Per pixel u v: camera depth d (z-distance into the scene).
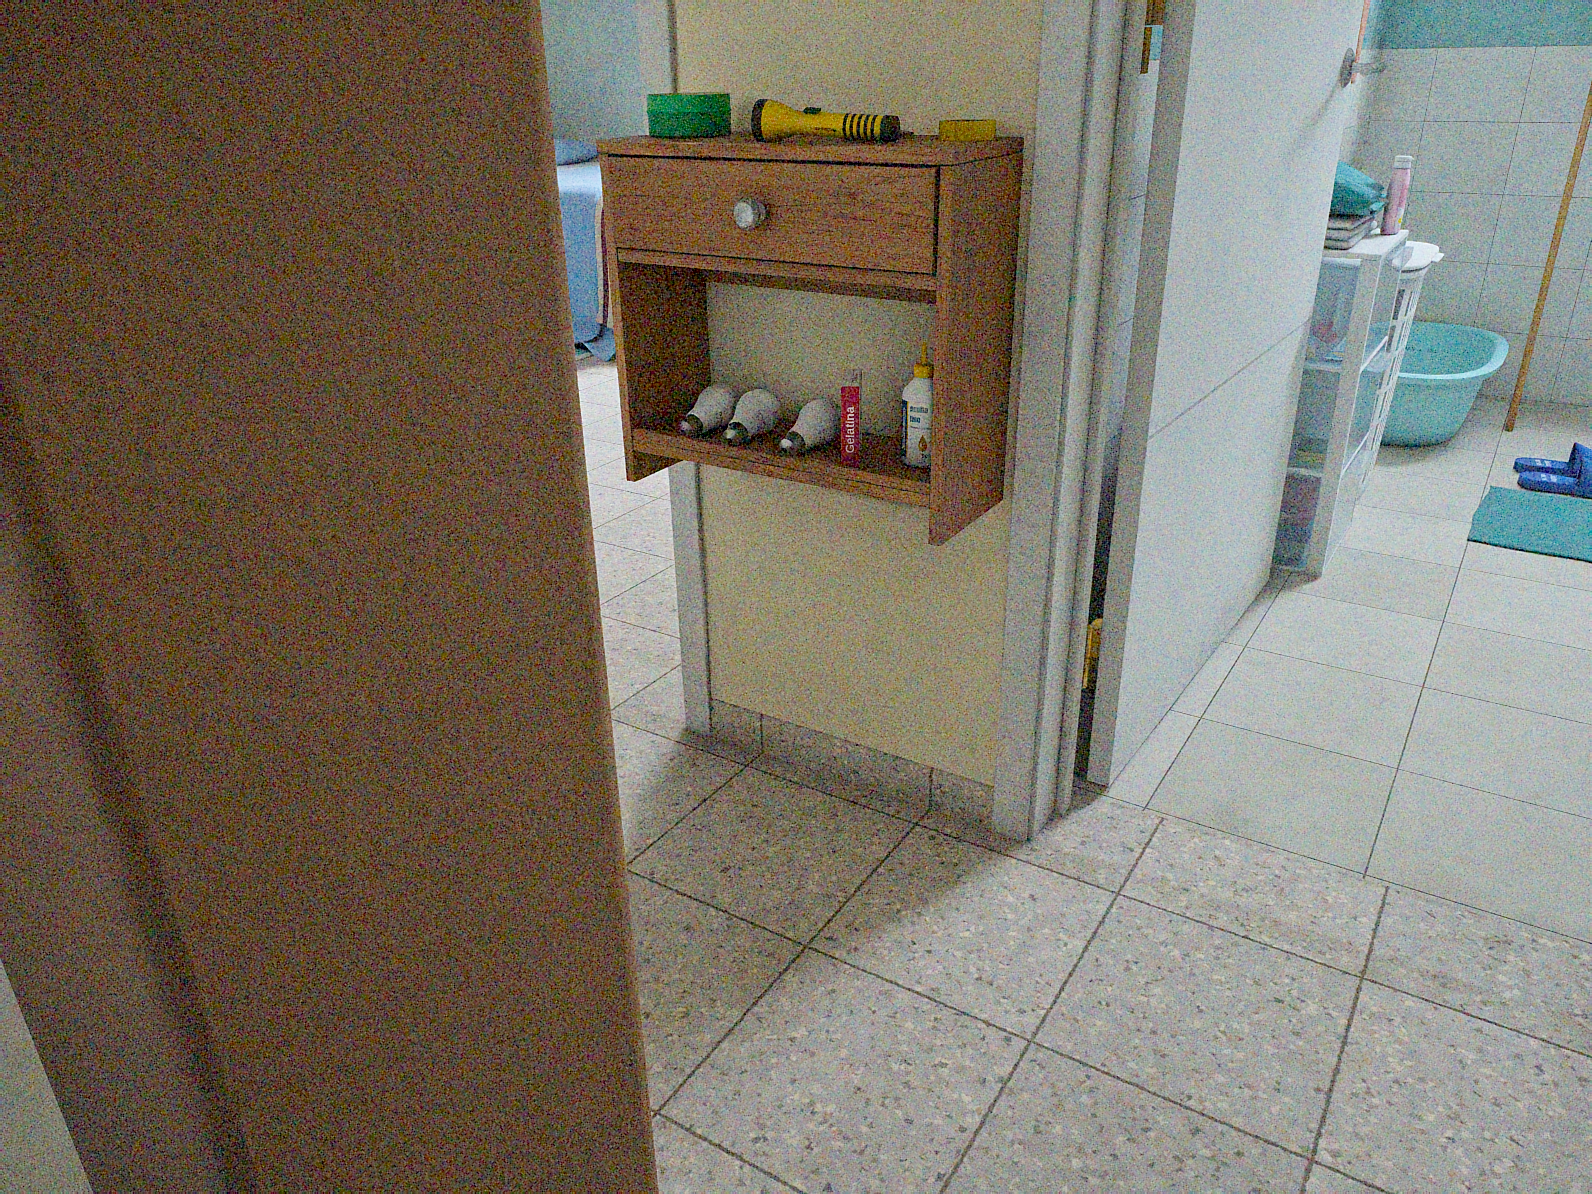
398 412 0.362
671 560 2.607
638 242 1.414
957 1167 1.177
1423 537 2.648
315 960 0.380
